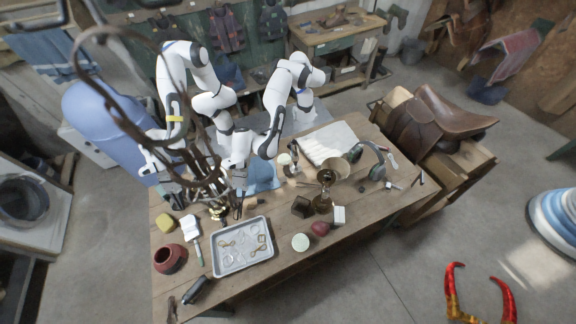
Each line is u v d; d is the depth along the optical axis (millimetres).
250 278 961
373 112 1695
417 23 3258
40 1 1526
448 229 1823
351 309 1525
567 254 1624
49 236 1815
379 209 1124
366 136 1437
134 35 332
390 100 1570
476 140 1280
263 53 2561
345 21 2383
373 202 1149
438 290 1569
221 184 721
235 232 1084
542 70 2331
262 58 2600
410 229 1836
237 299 1395
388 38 3227
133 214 2050
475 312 1486
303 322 1494
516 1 2327
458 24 2392
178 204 1048
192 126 2517
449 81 3040
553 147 2275
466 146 1232
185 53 922
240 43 2263
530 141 2337
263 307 1557
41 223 1793
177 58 885
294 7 2362
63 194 2097
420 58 3256
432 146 1271
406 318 1482
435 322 1463
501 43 2103
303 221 1104
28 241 1649
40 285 1725
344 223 1053
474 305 1509
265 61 2643
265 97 983
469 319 1452
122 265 1781
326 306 1541
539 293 1534
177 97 872
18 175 1713
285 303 1564
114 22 1830
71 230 1987
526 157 2217
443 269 1647
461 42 2468
